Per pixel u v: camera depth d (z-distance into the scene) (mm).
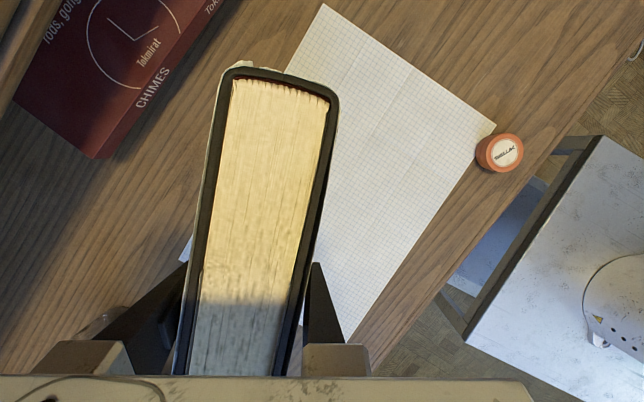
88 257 314
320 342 81
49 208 303
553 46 293
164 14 217
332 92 86
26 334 327
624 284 437
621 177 445
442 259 329
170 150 297
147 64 223
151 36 219
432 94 296
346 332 340
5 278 315
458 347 1123
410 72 292
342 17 280
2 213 303
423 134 303
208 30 279
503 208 321
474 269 722
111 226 309
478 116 302
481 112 302
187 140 296
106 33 218
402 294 335
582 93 302
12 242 308
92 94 225
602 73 299
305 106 89
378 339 344
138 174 300
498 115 303
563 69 297
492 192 317
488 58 292
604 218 456
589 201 450
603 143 435
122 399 51
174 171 301
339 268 326
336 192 311
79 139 231
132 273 319
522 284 471
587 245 463
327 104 89
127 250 314
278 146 91
